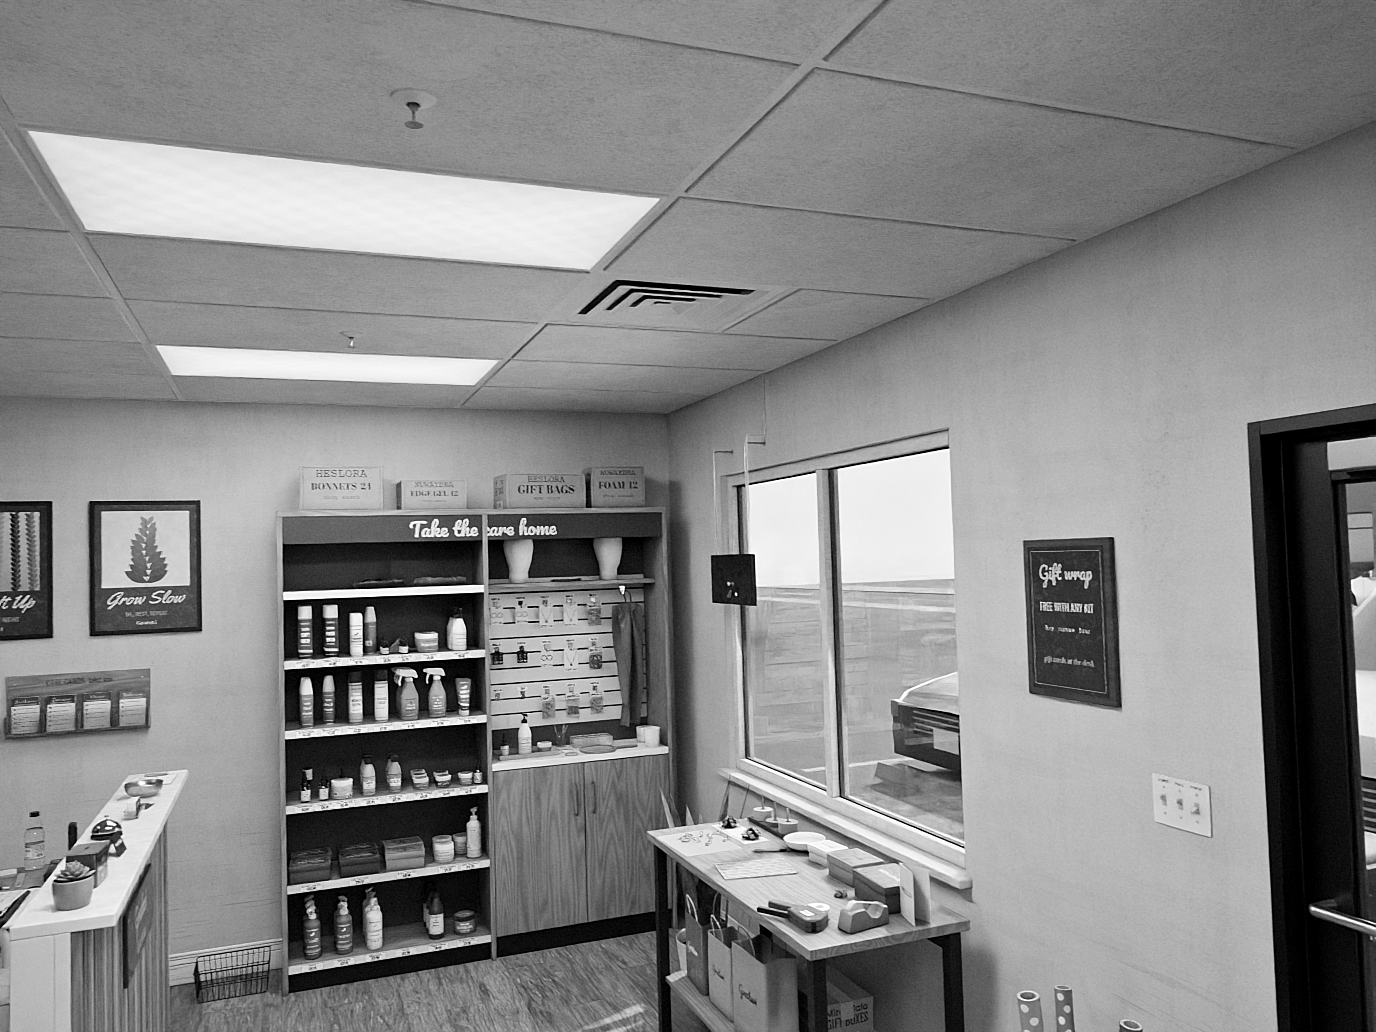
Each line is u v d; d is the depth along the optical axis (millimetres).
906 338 3367
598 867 4885
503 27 1480
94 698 4429
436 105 1724
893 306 3229
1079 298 2632
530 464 5211
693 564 5166
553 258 2616
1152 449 2416
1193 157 2056
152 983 3451
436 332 3403
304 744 4733
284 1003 4292
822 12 1464
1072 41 1570
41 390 4247
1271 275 2119
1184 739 2341
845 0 1434
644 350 3795
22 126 1761
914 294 3086
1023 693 2853
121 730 4487
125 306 2980
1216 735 2260
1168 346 2368
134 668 4517
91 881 2385
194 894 4562
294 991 4400
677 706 5406
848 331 3573
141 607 4522
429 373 4129
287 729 4477
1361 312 1943
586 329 3423
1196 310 2294
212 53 1529
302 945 4621
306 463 4818
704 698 5052
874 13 1477
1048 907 2770
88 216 2210
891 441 3521
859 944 2792
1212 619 2265
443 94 1685
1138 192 2251
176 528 4587
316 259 2562
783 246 2568
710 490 4945
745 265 2726
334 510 4524
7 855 4311
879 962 3573
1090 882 2623
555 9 1436
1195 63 1653
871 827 3677
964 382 3082
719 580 4589
